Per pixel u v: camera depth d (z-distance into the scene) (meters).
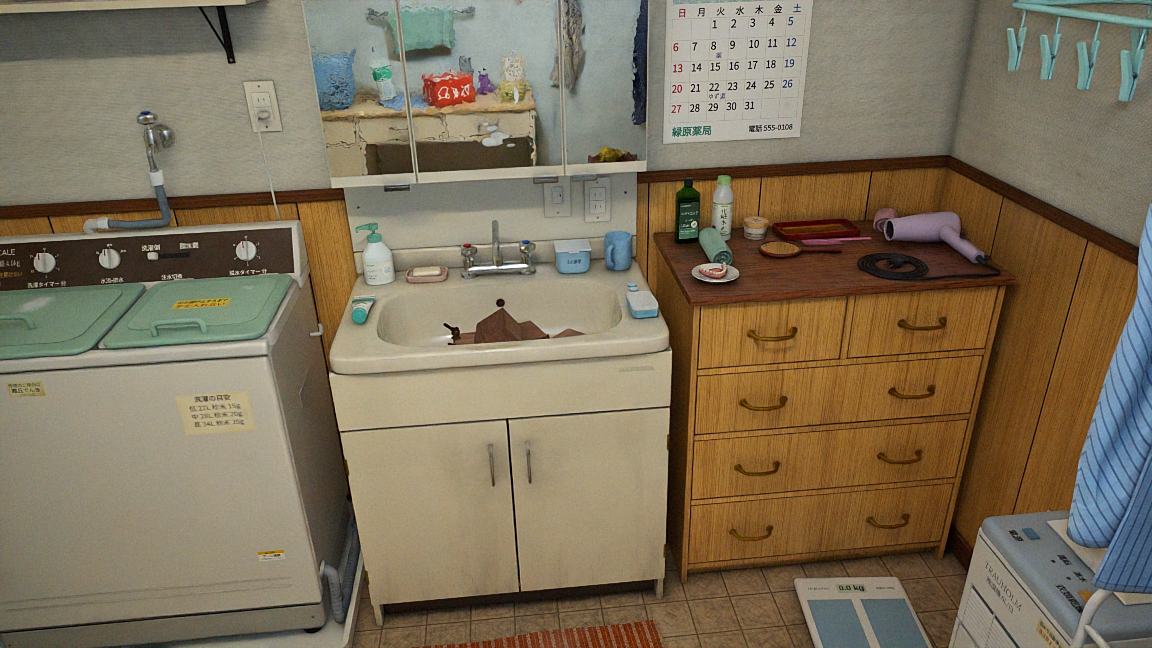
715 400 2.033
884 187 2.296
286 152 2.092
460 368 1.840
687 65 2.090
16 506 1.858
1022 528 1.698
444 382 1.852
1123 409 0.933
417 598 2.132
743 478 2.152
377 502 1.982
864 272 1.987
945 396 2.096
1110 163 1.673
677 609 2.210
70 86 1.972
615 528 2.092
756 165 2.226
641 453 1.994
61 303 1.913
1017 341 2.020
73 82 1.969
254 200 2.128
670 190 2.238
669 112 2.139
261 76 2.004
